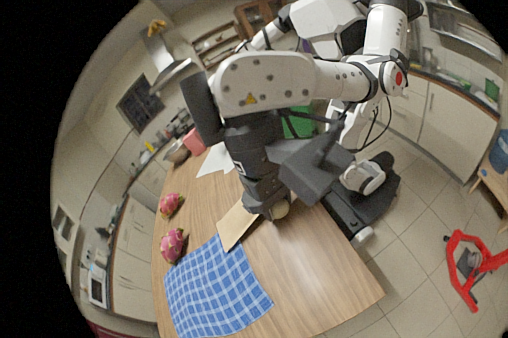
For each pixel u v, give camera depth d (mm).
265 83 120
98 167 896
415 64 694
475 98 368
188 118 1711
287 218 332
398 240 925
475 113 444
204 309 247
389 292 751
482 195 741
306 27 281
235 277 282
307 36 318
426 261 759
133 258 966
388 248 922
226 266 303
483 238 576
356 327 683
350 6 152
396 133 1464
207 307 249
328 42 300
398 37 140
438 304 540
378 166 934
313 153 141
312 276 248
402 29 125
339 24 209
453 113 645
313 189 125
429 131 989
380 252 928
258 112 159
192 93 115
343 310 198
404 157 1291
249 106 128
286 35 1604
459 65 465
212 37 1174
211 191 475
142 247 1202
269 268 278
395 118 1306
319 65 157
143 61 766
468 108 484
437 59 653
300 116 168
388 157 930
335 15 188
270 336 195
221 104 118
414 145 1302
